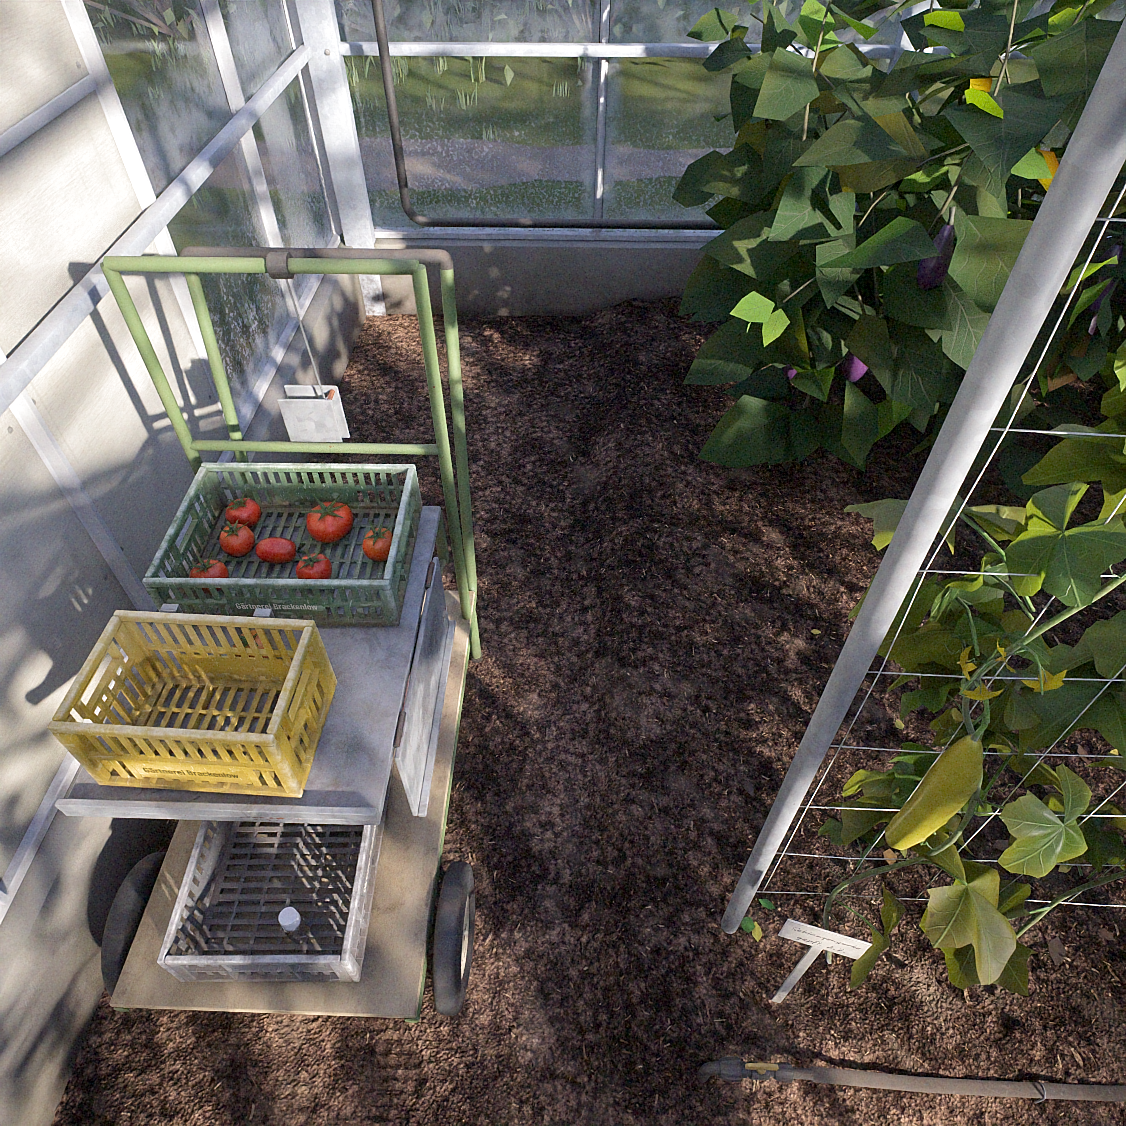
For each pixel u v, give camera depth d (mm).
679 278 3092
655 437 2539
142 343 1307
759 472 2426
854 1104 1356
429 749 1386
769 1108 1363
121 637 1139
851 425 2037
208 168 1873
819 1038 1363
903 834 1009
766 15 1882
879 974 1445
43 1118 1340
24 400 1323
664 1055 1358
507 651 2054
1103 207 1947
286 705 1034
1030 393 2709
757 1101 1359
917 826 982
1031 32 1741
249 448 1468
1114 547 686
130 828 1586
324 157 2838
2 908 1307
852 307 2035
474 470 2559
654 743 1778
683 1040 1368
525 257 3050
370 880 1391
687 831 1628
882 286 1949
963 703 898
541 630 2103
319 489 1477
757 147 2258
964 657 823
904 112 1784
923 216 1806
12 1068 1262
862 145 1550
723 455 2192
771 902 1532
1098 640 972
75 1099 1385
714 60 2192
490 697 1958
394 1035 1453
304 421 1441
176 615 1130
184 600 1285
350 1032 1455
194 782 1111
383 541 1380
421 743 1326
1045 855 997
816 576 2111
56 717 1014
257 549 1383
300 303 2672
